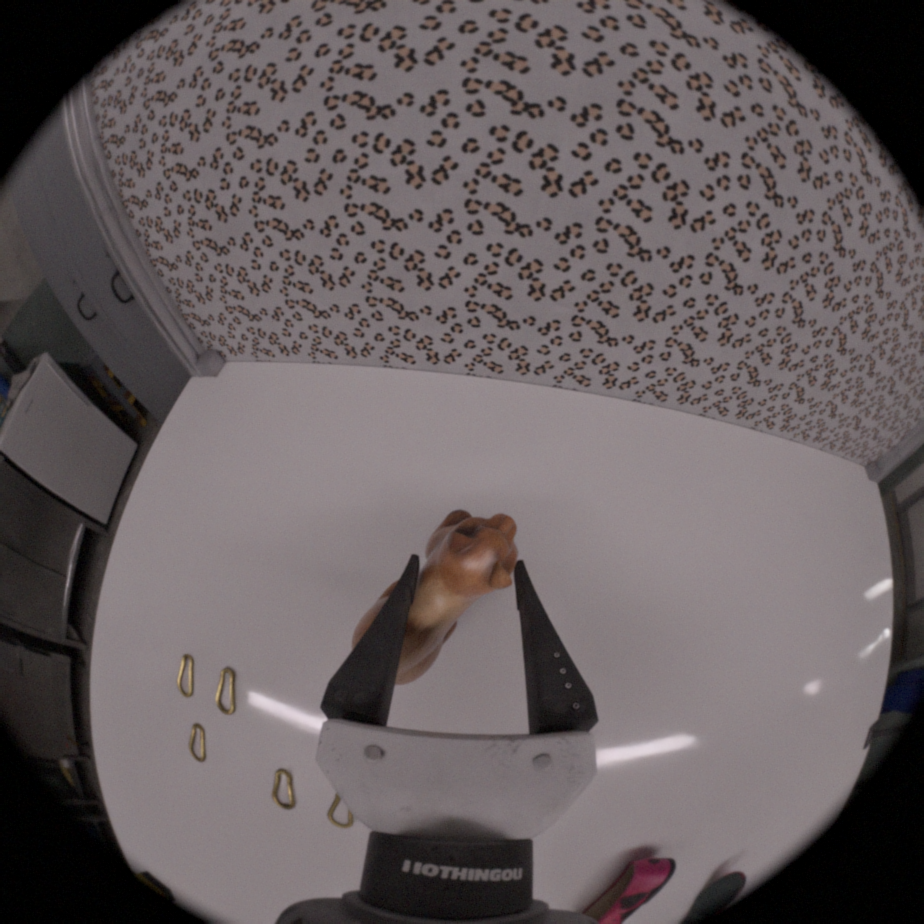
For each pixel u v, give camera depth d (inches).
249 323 16.53
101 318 21.63
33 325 22.06
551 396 17.37
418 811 2.17
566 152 7.30
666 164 6.43
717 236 7.89
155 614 11.37
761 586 11.35
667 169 6.57
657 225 8.60
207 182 8.35
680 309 11.35
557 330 14.26
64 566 28.23
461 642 11.64
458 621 12.06
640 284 11.03
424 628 6.50
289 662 11.03
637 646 11.00
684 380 14.71
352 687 4.02
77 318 20.73
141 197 7.82
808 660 8.34
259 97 5.34
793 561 11.61
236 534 13.85
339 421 16.92
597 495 14.50
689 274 9.80
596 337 14.05
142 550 13.09
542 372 16.84
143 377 32.19
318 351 18.16
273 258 12.52
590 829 6.57
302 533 13.94
